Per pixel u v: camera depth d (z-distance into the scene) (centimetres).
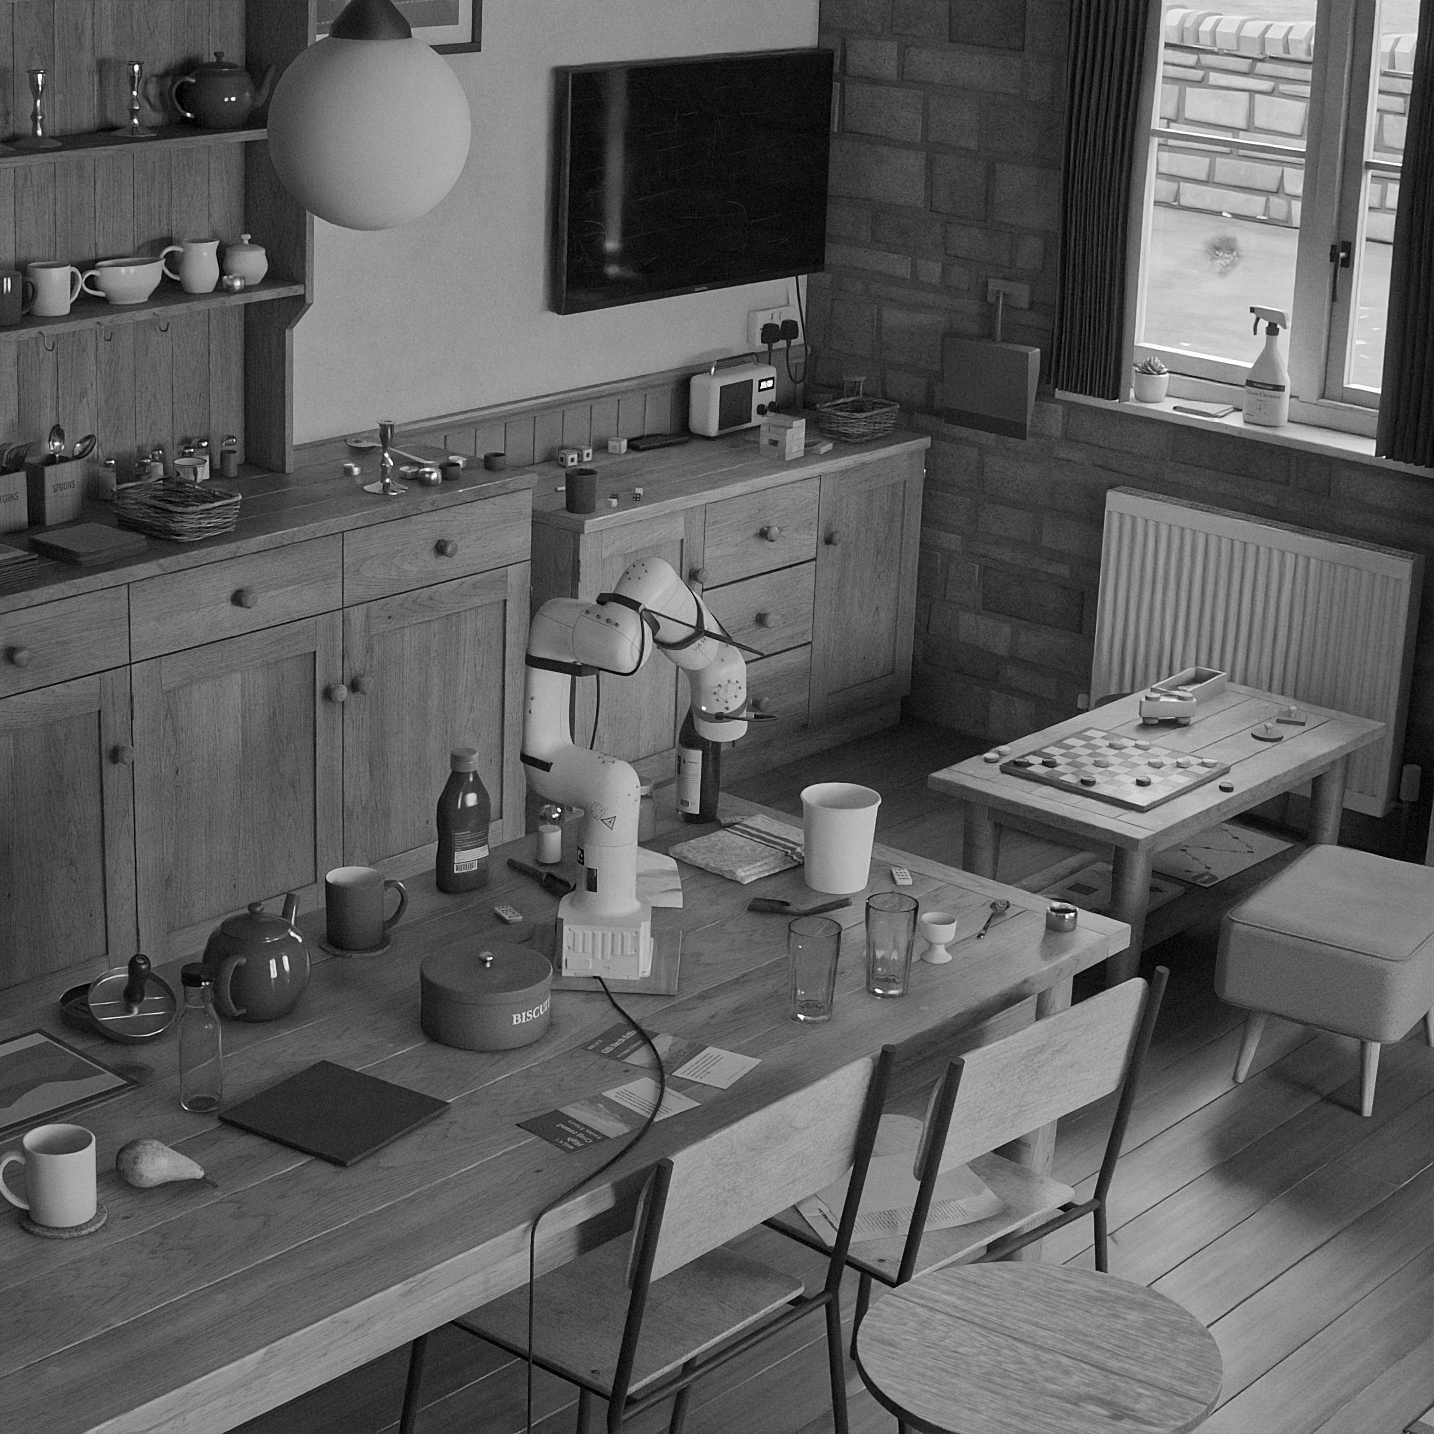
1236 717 617.6
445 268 636.7
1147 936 573.5
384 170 316.5
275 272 581.5
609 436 690.3
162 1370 291.6
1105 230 660.3
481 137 635.3
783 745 703.6
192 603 539.2
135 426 575.7
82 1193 317.4
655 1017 379.8
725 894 421.4
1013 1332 318.6
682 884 424.5
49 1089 350.8
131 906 545.1
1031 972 397.8
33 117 527.5
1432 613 637.2
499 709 612.6
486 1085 358.9
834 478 689.8
